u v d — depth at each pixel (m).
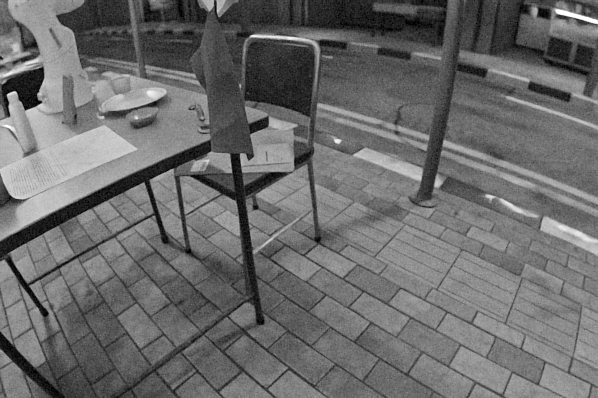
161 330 1.103
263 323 1.141
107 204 1.741
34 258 1.357
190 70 4.402
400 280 1.311
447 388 0.923
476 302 1.199
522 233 1.535
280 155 1.152
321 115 2.799
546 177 1.999
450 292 1.253
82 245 1.453
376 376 0.976
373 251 1.452
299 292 1.269
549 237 1.499
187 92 0.886
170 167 0.571
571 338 1.017
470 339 1.066
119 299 1.203
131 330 1.090
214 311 1.184
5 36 3.607
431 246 1.477
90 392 0.871
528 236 1.516
